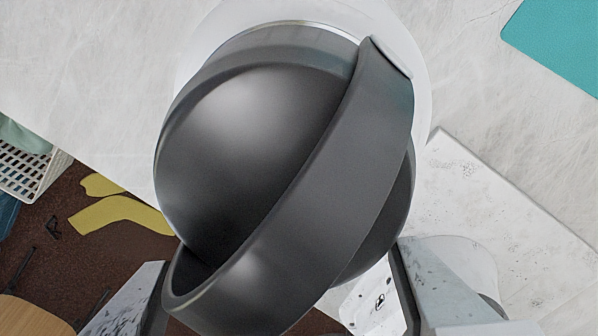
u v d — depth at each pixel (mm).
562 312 631
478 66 483
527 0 445
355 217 74
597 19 448
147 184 591
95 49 511
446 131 521
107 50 510
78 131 563
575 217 559
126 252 1655
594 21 449
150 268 117
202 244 117
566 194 545
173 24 490
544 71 480
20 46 517
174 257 117
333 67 96
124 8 487
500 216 550
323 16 130
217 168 103
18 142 1310
